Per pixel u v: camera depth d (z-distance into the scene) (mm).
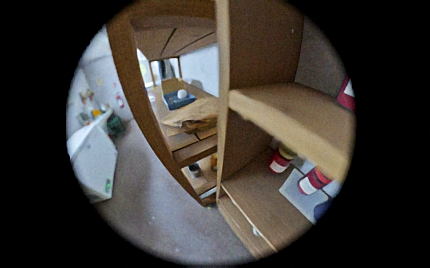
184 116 354
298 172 251
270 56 111
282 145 236
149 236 553
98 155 906
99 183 707
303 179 195
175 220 762
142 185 1080
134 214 721
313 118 55
